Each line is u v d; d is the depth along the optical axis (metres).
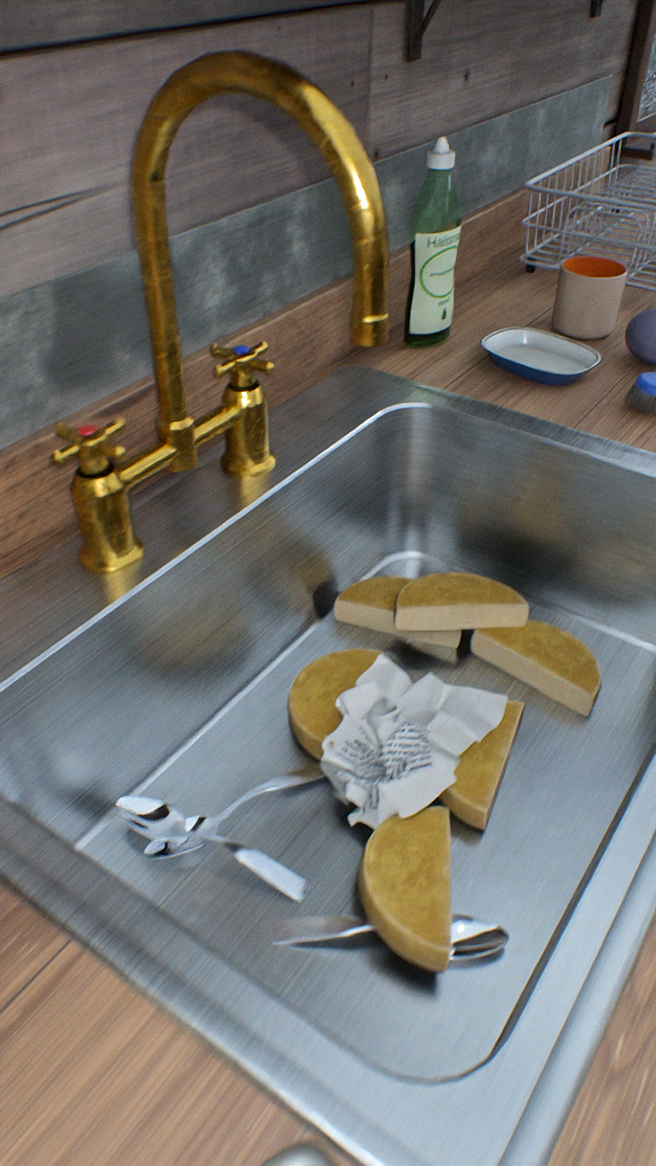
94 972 0.441
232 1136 0.383
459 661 0.892
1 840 0.499
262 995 0.429
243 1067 0.402
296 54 0.799
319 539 0.890
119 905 0.467
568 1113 0.390
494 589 0.901
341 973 0.634
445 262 0.987
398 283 1.065
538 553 0.937
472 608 0.873
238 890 0.686
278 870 0.689
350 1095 0.394
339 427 0.886
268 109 0.795
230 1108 0.391
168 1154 0.377
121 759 0.732
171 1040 0.415
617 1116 0.389
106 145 0.663
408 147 1.012
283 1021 0.419
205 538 0.735
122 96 0.659
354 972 0.634
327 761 0.752
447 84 1.032
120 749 0.727
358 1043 0.595
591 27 1.306
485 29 1.057
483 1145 0.378
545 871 0.700
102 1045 0.413
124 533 0.687
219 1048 0.409
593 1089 0.398
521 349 1.036
